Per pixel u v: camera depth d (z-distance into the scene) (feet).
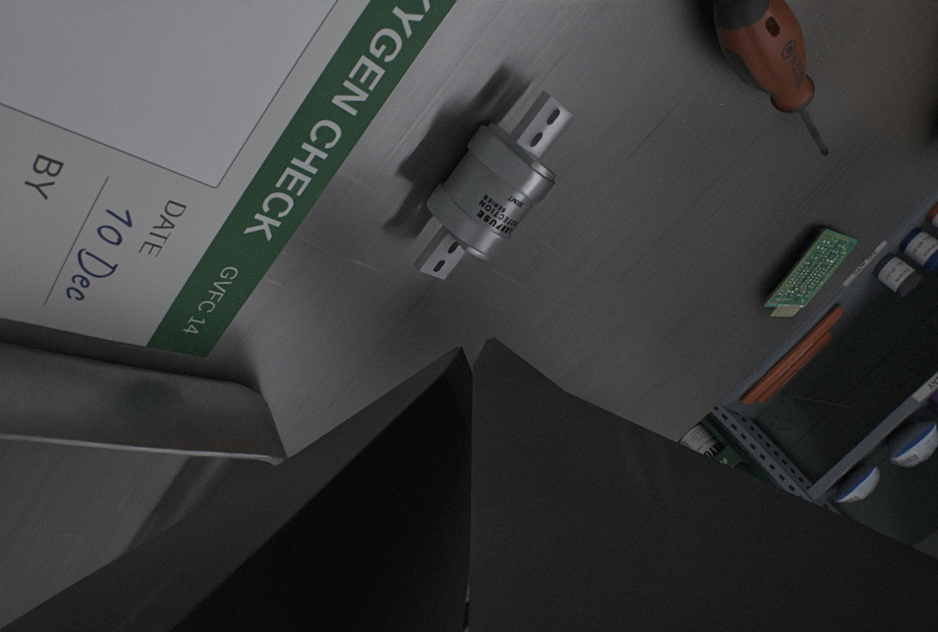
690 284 1.084
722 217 0.979
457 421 0.277
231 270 0.568
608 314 1.006
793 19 0.626
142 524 0.743
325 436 0.224
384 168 0.583
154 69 0.419
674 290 1.068
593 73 0.636
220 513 0.173
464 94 0.572
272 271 0.598
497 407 0.197
